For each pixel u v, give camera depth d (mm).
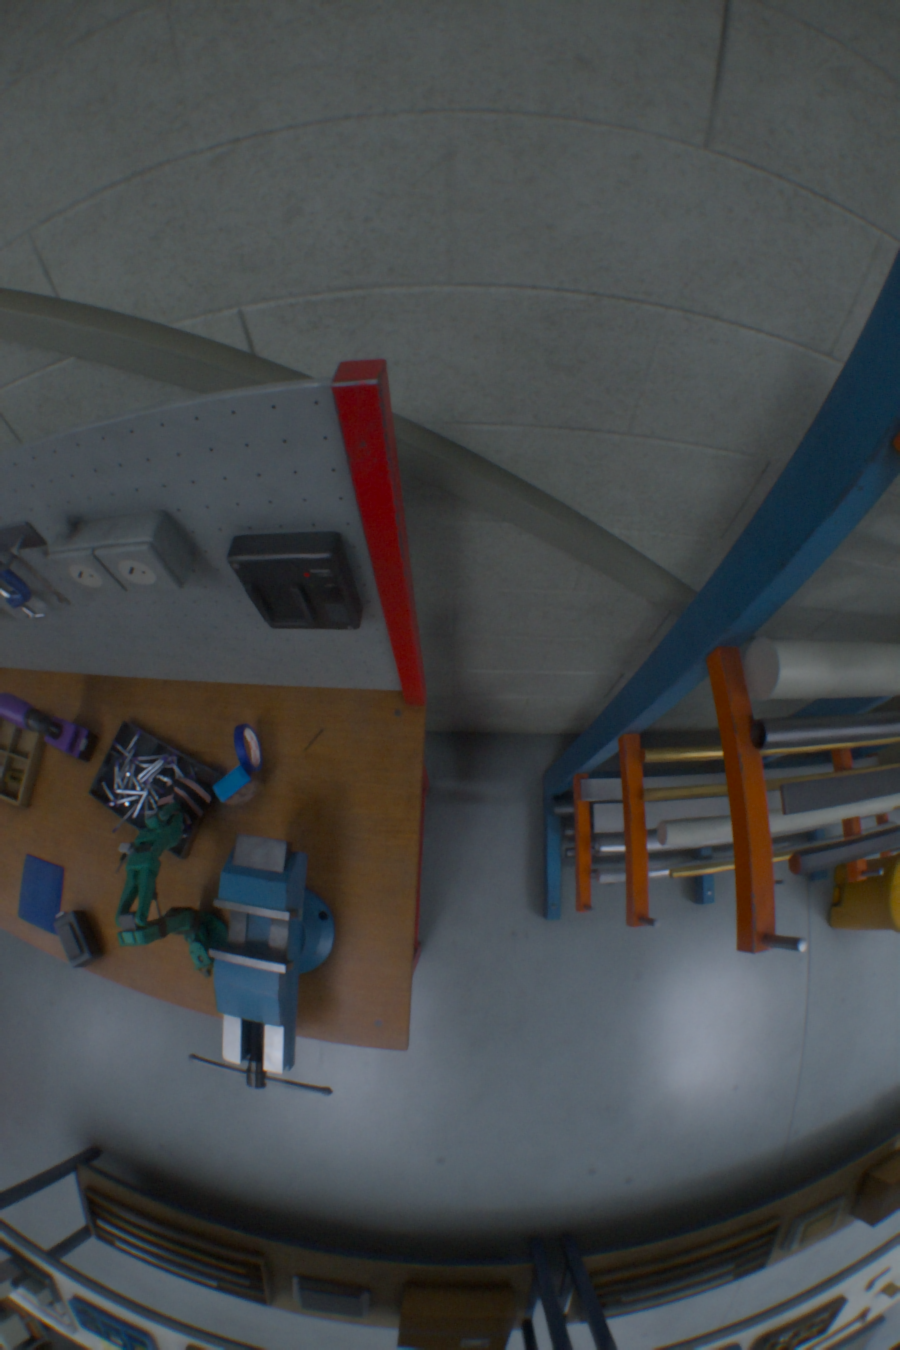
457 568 877
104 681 981
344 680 854
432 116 231
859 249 235
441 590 946
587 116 213
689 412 515
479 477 604
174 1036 1247
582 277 377
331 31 140
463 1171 997
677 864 1091
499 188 297
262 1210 853
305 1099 1158
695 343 423
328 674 832
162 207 284
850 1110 808
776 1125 894
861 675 443
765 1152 829
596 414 544
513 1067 1219
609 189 280
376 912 751
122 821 790
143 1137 975
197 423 346
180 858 769
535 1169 982
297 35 139
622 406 526
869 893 1138
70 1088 1033
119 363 414
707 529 716
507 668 1272
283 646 738
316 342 469
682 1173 871
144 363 422
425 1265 645
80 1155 776
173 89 162
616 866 1554
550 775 1583
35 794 844
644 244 327
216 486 418
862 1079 880
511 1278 580
